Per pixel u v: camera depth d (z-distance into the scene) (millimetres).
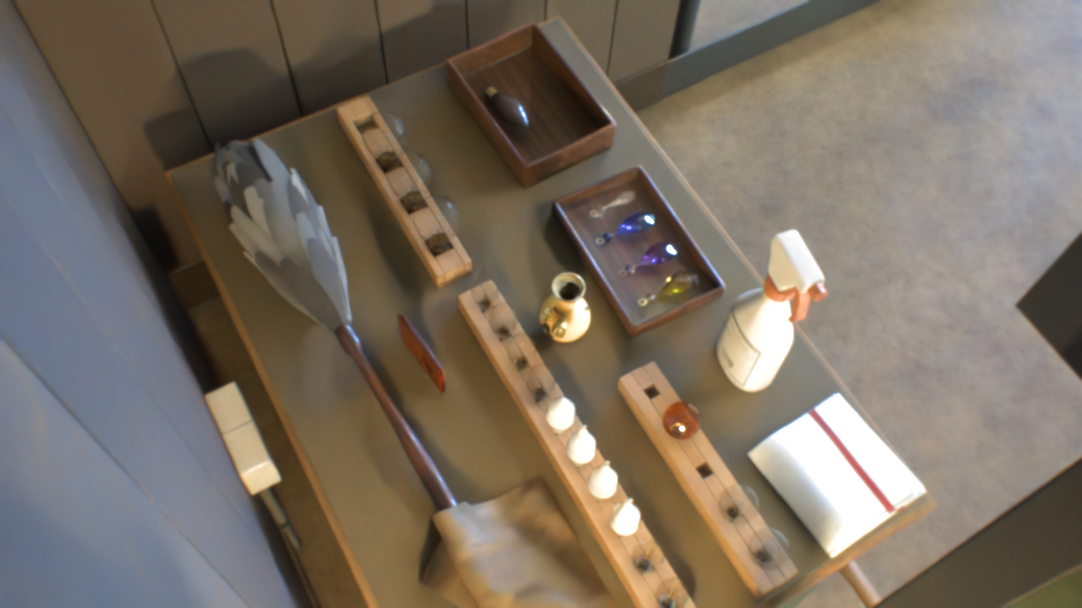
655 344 1274
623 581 1119
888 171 2072
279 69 1511
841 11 2250
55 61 1300
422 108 1446
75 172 954
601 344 1271
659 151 1429
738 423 1226
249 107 1541
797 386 1253
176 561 483
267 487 1410
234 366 1808
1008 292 1941
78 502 343
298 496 1696
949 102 2168
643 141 1431
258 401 1777
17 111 715
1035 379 1853
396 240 1336
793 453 1186
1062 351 487
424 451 1166
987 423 1807
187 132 1516
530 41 1492
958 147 2109
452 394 1231
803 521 1161
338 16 1488
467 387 1236
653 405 1201
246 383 1793
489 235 1345
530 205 1371
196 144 1545
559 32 1526
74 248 668
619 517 1072
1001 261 1975
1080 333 472
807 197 2034
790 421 1230
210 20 1375
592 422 1219
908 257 1972
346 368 1243
